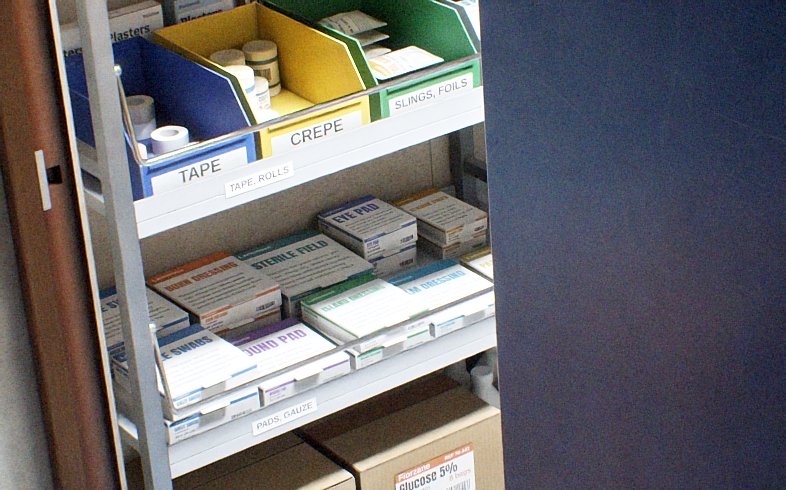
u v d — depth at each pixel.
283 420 3.049
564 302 1.498
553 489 1.594
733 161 1.264
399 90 3.015
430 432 3.306
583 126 1.408
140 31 3.136
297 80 3.142
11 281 2.697
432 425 3.325
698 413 1.379
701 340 1.351
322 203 3.537
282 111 3.102
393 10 3.229
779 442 1.304
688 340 1.365
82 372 2.720
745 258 1.281
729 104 1.252
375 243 3.406
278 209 3.487
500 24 1.469
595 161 1.406
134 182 2.828
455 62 2.986
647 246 1.378
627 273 1.410
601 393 1.487
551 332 1.528
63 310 2.671
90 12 2.641
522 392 1.595
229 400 3.031
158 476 2.947
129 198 2.766
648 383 1.425
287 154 2.896
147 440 2.916
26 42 2.515
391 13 3.236
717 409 1.357
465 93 3.048
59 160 2.595
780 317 1.265
